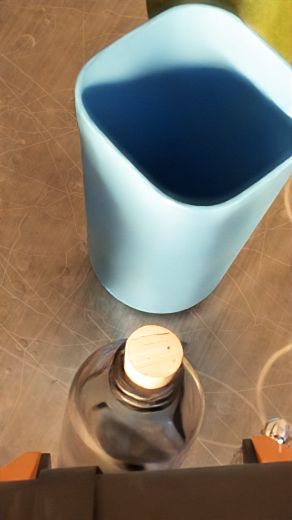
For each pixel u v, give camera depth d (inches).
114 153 13.92
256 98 15.55
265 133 15.78
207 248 15.02
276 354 17.37
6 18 19.48
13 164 18.26
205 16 15.14
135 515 5.95
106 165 14.42
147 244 15.07
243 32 15.03
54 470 6.32
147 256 15.38
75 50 19.36
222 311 17.58
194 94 16.28
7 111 18.68
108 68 14.83
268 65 15.02
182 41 15.48
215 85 16.00
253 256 18.05
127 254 15.74
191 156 17.25
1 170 18.19
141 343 12.83
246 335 17.45
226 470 6.24
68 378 16.82
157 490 6.09
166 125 16.80
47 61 19.19
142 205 14.32
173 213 13.88
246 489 6.04
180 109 16.55
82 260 17.67
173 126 16.83
